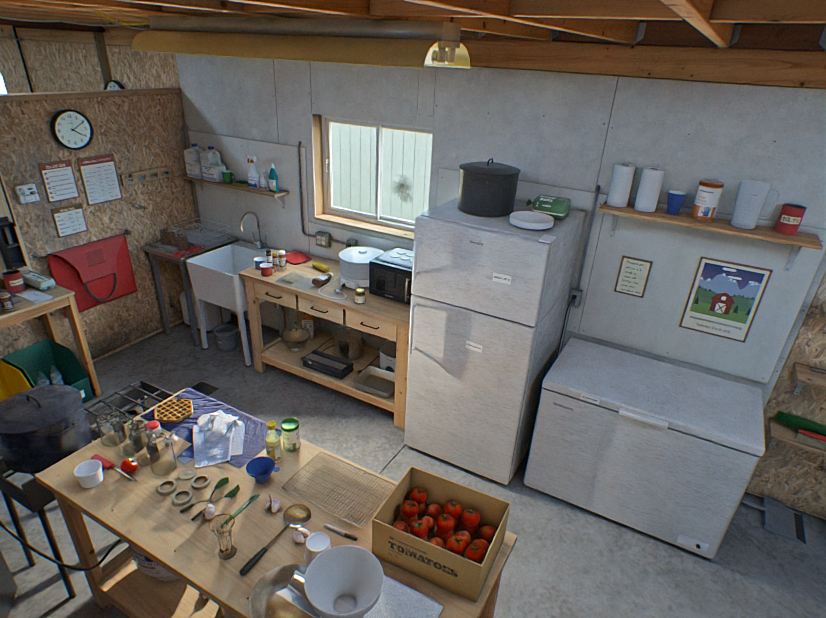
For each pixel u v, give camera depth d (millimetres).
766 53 2497
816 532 3146
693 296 3067
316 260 4298
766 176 2684
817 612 2687
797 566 2925
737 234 2646
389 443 3693
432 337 3151
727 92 2627
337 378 4034
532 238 2672
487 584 1807
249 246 4635
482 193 2878
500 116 3225
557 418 3023
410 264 3558
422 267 2991
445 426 3380
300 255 4324
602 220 3171
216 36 1788
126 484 2134
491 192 2868
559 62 2947
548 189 3246
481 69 3170
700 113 2717
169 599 2383
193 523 1978
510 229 2759
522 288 2738
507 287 2778
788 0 1030
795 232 2629
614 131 2948
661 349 3288
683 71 2683
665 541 3036
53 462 2320
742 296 2939
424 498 2015
